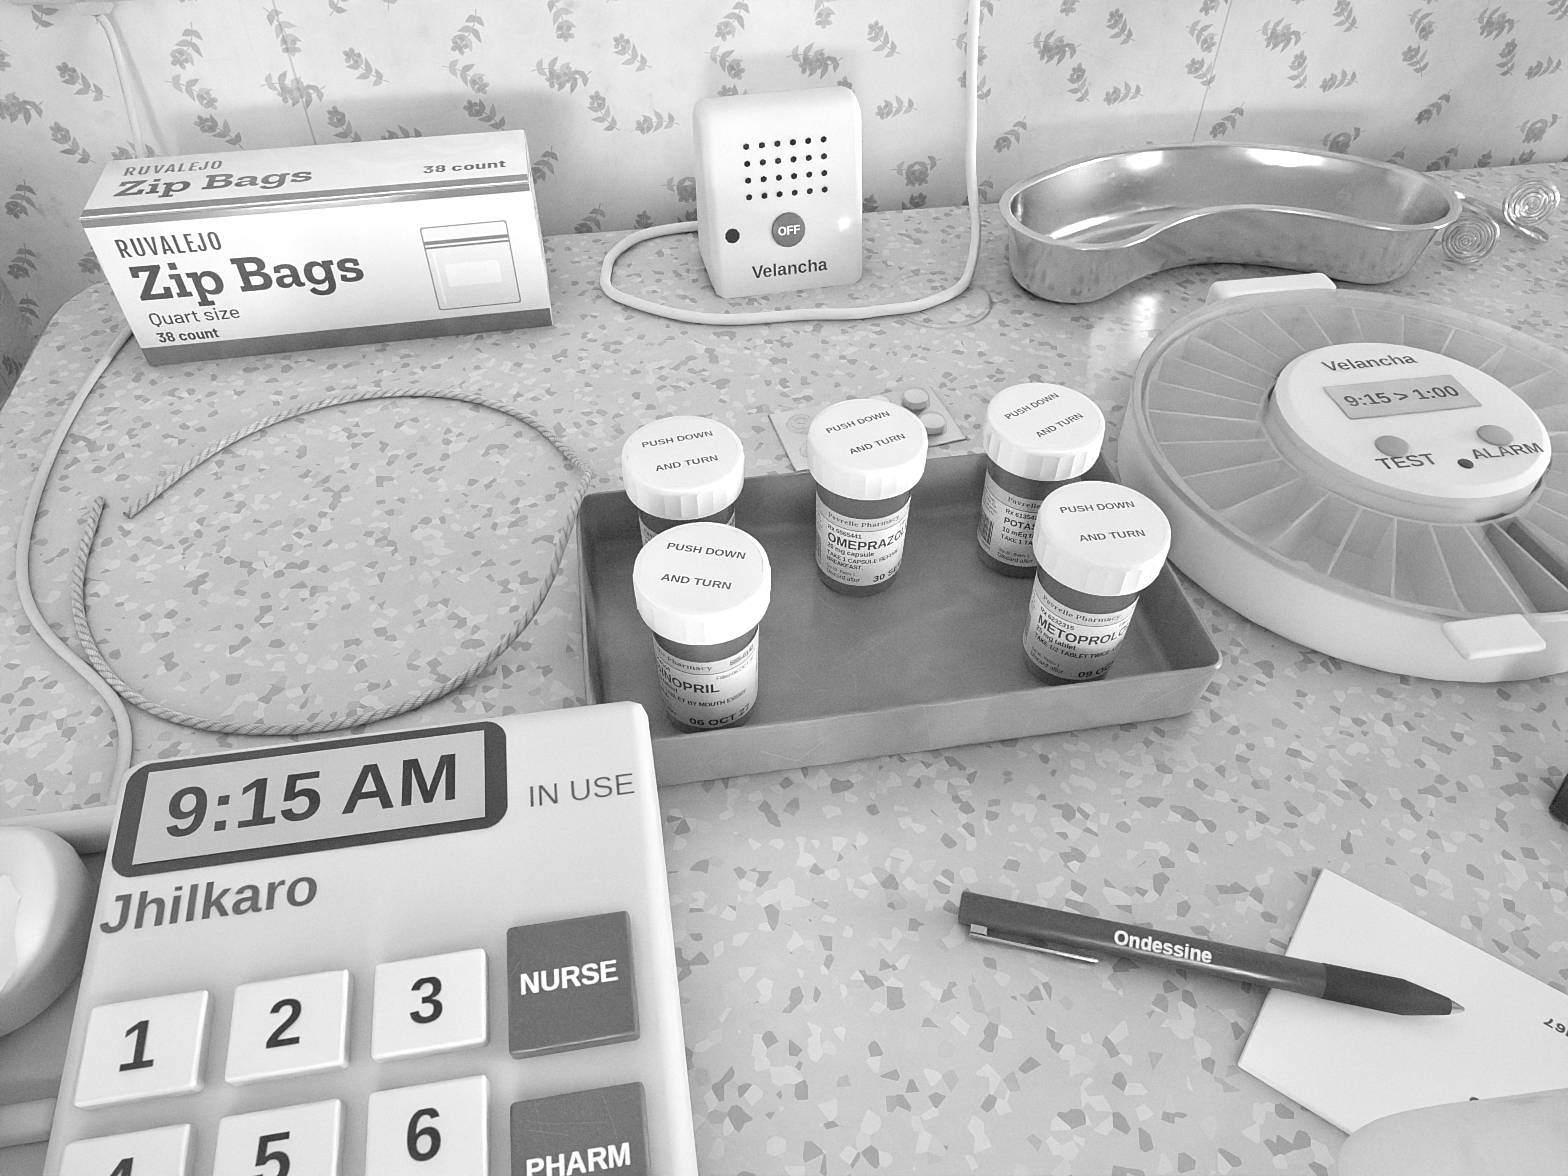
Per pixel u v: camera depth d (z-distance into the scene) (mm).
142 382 532
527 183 516
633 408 521
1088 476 462
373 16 565
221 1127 242
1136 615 423
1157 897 344
